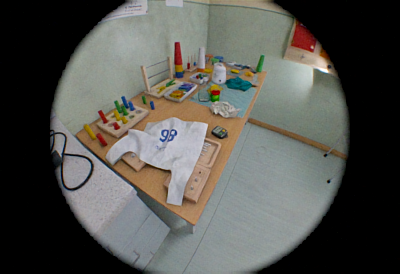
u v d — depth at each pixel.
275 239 0.886
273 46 1.188
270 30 1.111
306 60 1.047
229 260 0.800
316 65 1.022
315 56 0.981
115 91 0.761
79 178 0.296
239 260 0.797
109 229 0.299
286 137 1.687
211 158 0.527
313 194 1.131
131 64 0.785
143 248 0.548
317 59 0.986
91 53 0.553
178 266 0.767
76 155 0.336
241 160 1.418
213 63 1.378
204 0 1.113
